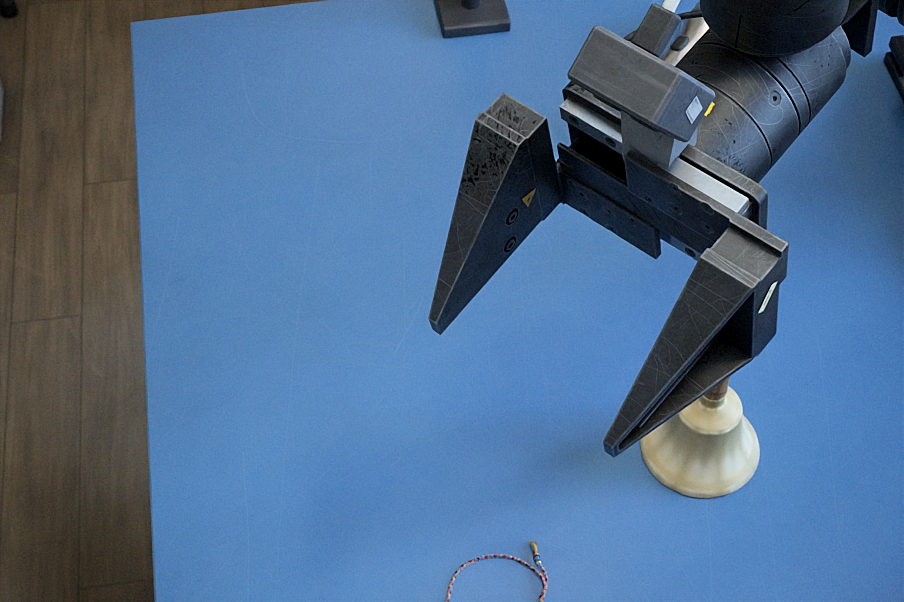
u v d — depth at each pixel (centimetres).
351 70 123.2
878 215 112.9
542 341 105.7
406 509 97.2
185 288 108.9
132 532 198.3
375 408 102.2
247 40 125.6
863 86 121.7
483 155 61.6
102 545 197.2
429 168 116.2
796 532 96.0
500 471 99.0
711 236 59.3
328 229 112.4
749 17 57.8
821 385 103.1
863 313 107.1
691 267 109.8
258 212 113.5
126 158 241.3
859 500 97.4
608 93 53.7
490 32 125.7
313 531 96.2
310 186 115.1
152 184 115.4
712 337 56.9
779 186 114.8
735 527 96.2
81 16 262.9
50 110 248.3
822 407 102.0
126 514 200.1
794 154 116.9
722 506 97.2
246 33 126.1
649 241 64.0
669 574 94.2
